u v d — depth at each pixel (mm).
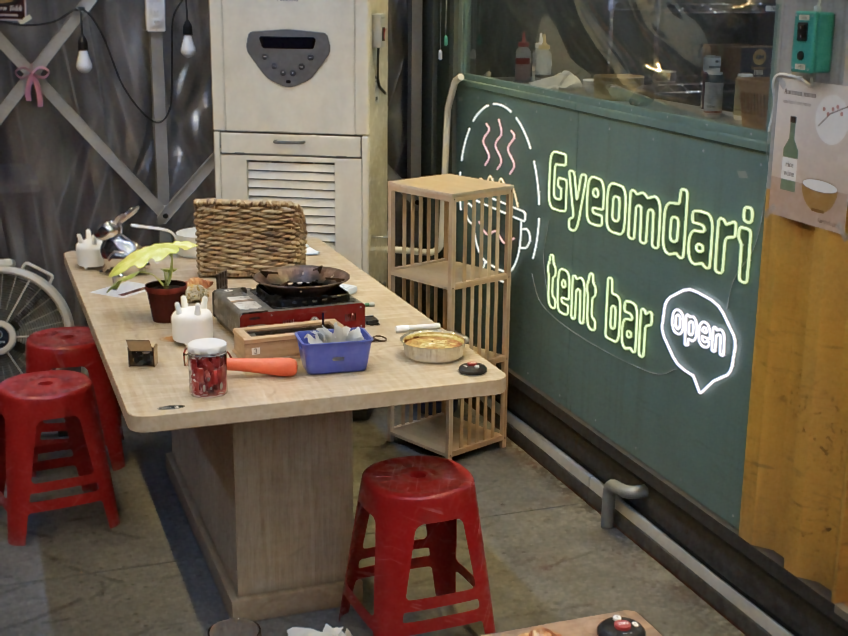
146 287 3586
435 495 3166
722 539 3554
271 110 4763
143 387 3046
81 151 6447
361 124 4715
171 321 3392
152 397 2975
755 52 5479
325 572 3526
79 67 4851
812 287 3028
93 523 4071
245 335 3256
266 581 3470
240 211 4090
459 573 3533
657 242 3716
